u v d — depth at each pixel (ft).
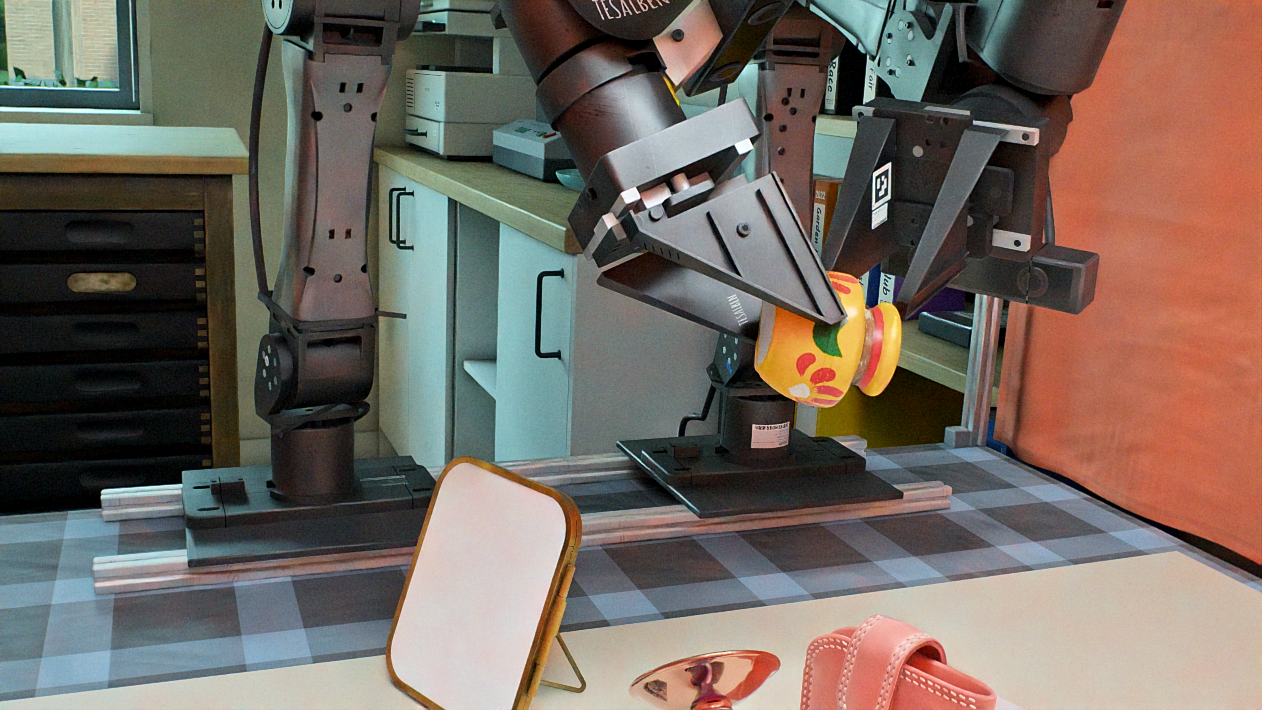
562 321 6.053
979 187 1.980
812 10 2.885
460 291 8.354
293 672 2.332
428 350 8.998
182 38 9.800
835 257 1.956
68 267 5.133
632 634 2.564
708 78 2.021
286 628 2.515
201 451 5.554
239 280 10.419
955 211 1.885
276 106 10.199
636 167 1.666
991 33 2.154
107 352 5.591
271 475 3.171
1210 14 3.144
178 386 5.407
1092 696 2.387
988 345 3.966
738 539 3.126
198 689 2.249
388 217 10.255
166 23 9.728
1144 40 3.384
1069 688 2.416
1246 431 3.147
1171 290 3.308
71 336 5.215
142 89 9.776
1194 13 3.196
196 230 5.277
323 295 2.718
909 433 5.582
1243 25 3.057
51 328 5.167
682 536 3.120
